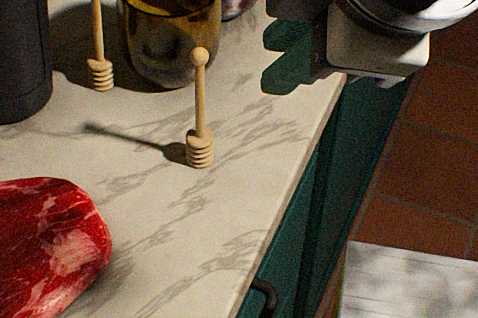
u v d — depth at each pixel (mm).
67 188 689
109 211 700
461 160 1933
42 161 726
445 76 2079
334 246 1584
